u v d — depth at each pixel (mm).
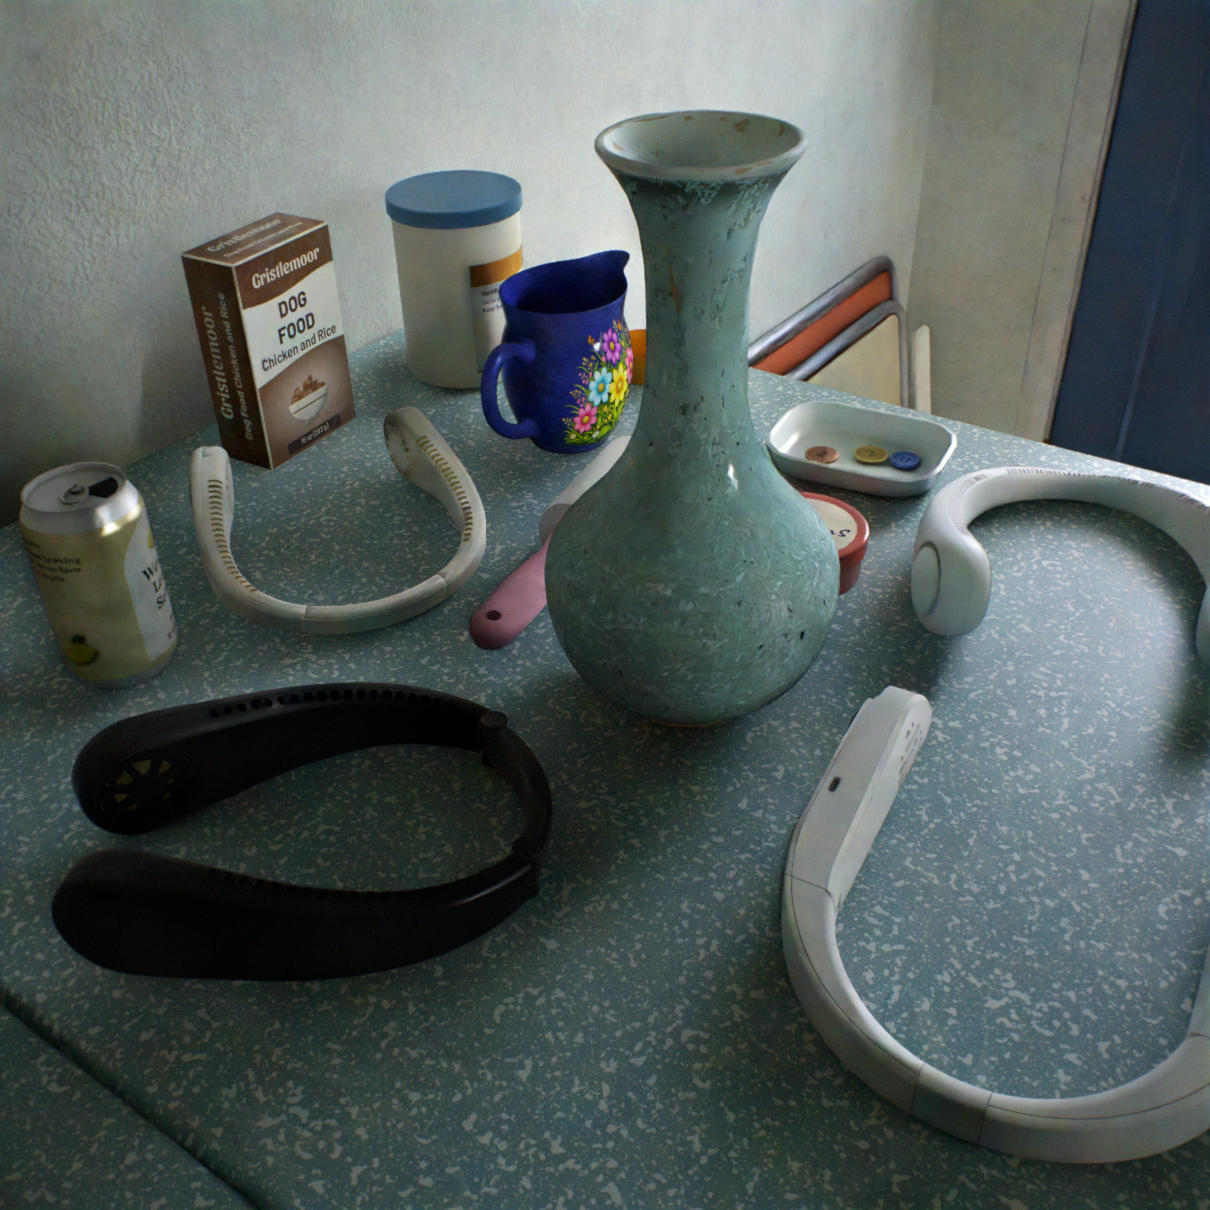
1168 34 1847
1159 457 2153
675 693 659
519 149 1275
